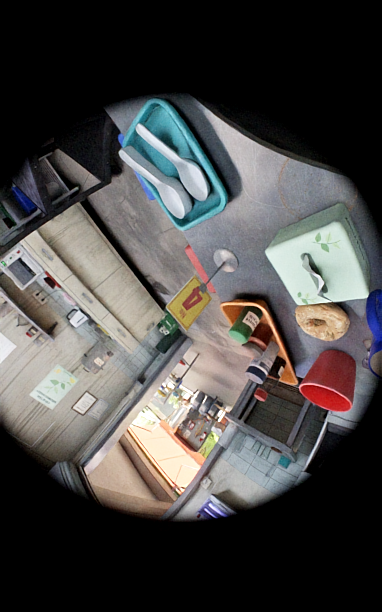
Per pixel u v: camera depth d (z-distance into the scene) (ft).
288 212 0.787
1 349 6.156
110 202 5.749
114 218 6.310
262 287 1.220
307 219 0.707
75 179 5.974
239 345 7.291
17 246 6.259
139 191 4.611
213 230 1.137
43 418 7.187
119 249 7.867
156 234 5.509
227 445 4.624
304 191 0.683
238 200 0.899
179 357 10.122
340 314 0.888
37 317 6.926
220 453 5.348
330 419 3.617
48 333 6.852
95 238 6.733
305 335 1.269
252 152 0.697
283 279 0.821
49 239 5.798
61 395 7.635
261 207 0.851
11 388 6.402
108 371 8.938
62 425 7.698
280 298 1.186
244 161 0.744
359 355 1.049
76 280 6.359
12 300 6.152
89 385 8.405
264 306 1.212
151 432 25.086
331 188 0.606
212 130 0.718
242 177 0.802
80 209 6.288
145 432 25.235
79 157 3.983
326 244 0.593
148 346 10.222
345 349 1.103
